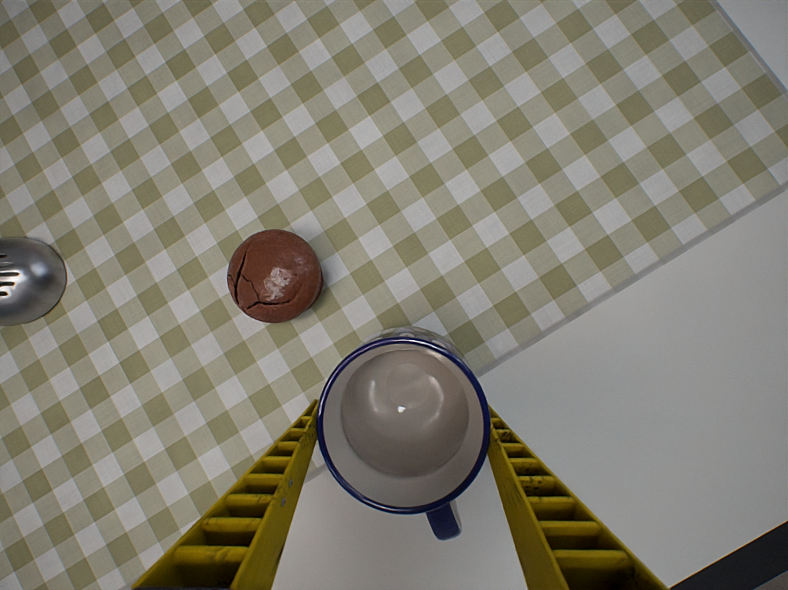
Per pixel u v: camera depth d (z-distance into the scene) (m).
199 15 0.277
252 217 0.264
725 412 0.231
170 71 0.276
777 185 0.235
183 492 0.256
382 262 0.254
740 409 0.230
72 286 0.272
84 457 0.264
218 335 0.261
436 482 0.160
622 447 0.235
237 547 0.094
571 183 0.246
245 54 0.272
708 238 0.238
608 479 0.234
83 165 0.277
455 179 0.253
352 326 0.253
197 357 0.261
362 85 0.262
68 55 0.284
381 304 0.252
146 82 0.277
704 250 0.237
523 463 0.128
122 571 0.257
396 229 0.254
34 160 0.281
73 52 0.284
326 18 0.268
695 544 0.228
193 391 0.260
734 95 0.241
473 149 0.253
